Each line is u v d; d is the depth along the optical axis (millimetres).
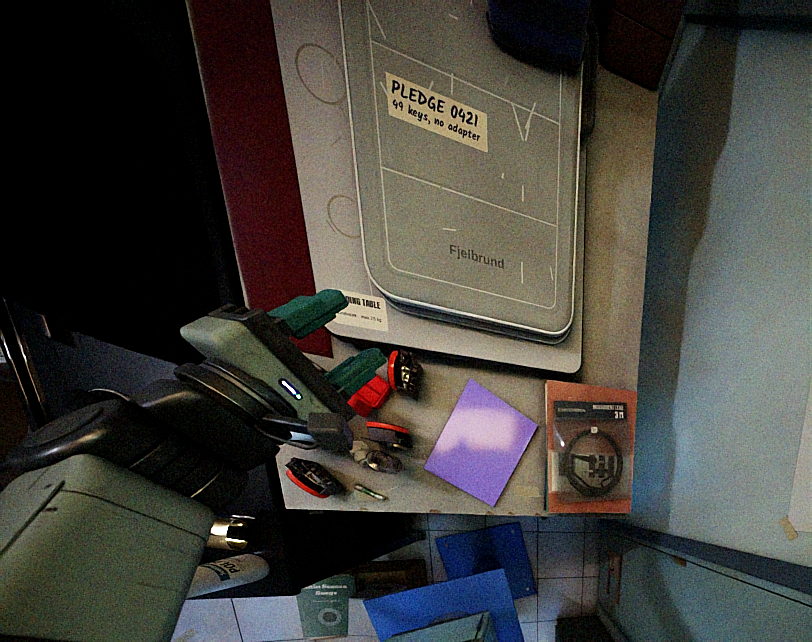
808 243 479
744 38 607
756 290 584
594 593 1829
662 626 987
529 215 488
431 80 421
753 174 588
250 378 226
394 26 399
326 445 240
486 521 1547
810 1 451
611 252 610
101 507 156
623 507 710
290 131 425
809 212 476
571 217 506
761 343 574
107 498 160
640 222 612
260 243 467
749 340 603
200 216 453
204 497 216
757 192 579
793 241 505
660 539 978
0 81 365
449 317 511
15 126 376
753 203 589
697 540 789
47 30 381
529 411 637
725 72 662
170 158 432
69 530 142
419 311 501
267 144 445
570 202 500
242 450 232
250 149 442
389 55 404
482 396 596
